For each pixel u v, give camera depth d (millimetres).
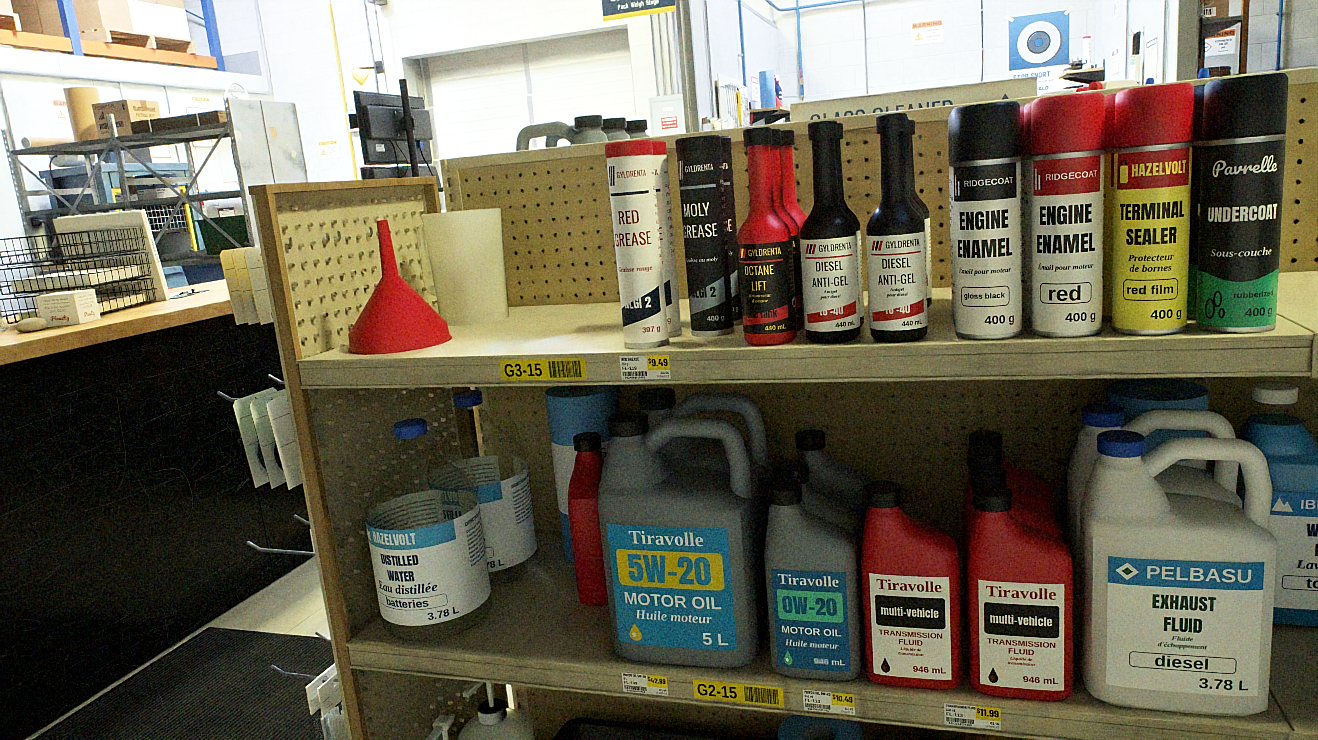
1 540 2132
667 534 1074
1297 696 951
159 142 6175
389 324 1170
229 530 2797
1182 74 4454
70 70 7207
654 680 1114
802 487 1103
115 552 2419
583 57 8590
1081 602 998
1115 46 6121
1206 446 910
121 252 2696
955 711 1002
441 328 1210
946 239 1290
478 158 1483
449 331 1306
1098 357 876
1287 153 1142
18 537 2171
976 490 975
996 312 908
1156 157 834
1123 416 1031
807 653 1052
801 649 1054
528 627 1251
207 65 9188
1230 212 829
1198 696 928
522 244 1496
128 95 7710
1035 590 954
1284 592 1071
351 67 9007
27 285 2525
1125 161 854
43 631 2225
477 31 8516
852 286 962
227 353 2803
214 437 2748
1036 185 887
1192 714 937
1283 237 1164
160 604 2551
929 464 1370
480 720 1466
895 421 1372
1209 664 917
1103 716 949
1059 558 946
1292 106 1129
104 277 2608
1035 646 967
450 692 1555
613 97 8559
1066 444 1303
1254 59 6703
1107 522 924
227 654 2496
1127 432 950
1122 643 939
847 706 1041
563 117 8755
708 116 5466
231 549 2803
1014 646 974
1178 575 906
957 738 1456
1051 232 880
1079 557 1050
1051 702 979
